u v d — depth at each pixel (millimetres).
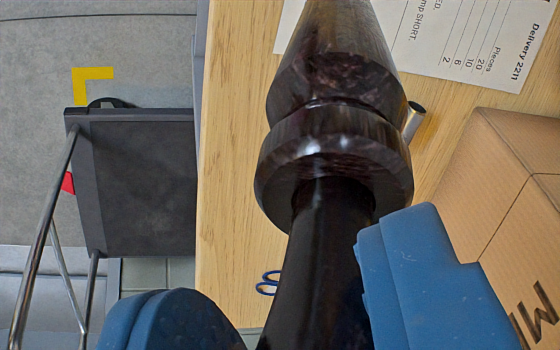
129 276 1684
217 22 364
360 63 101
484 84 447
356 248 57
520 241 386
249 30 374
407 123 435
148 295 66
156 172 1326
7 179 1468
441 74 431
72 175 1284
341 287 69
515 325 378
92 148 1233
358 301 68
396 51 407
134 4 1195
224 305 606
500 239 415
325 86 98
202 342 68
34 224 1620
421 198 540
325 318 64
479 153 455
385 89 101
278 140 89
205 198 480
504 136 424
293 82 103
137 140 1246
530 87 462
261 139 446
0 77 1231
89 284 1364
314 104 97
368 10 132
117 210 1390
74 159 1247
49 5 1135
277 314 69
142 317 60
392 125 91
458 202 489
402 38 399
